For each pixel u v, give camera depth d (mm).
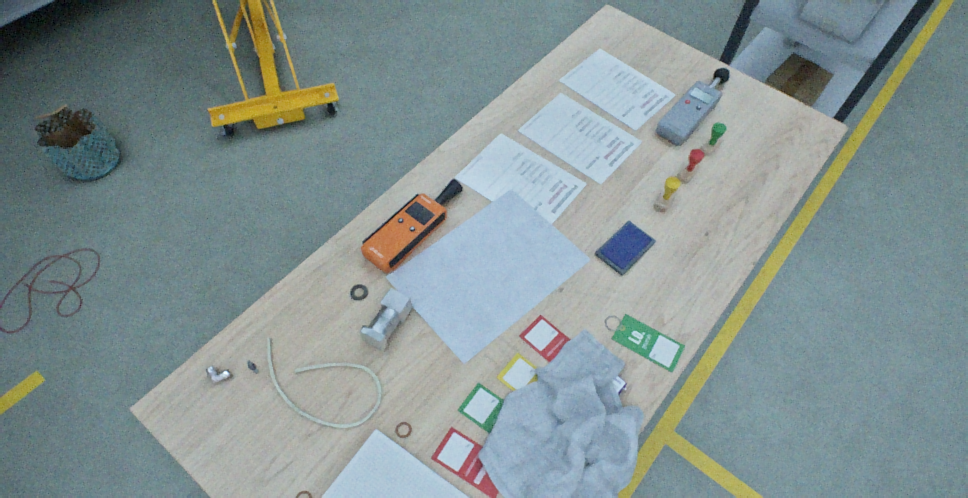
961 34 2829
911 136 2464
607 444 865
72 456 1686
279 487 823
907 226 2218
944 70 2688
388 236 1009
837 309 2023
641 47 1336
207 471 831
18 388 1782
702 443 1768
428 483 826
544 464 832
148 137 2316
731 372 1889
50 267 2001
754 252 1056
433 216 1034
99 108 2387
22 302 1930
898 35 1599
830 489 1711
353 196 2202
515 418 879
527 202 1096
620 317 979
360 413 881
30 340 1863
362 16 2744
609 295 1000
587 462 846
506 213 1080
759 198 1121
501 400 898
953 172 2368
